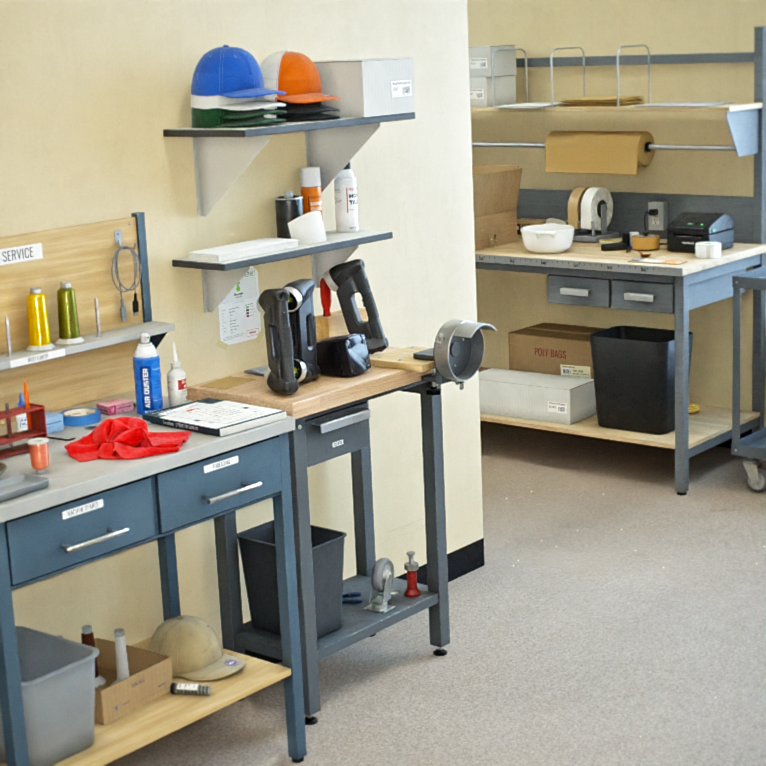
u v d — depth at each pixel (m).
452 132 5.019
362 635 4.333
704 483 6.257
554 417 6.510
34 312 3.693
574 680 4.422
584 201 6.632
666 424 6.243
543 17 6.934
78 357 3.885
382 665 4.588
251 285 4.386
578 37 6.841
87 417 3.809
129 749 3.528
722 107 6.079
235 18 4.229
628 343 6.222
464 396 5.221
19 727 3.270
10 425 3.564
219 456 3.640
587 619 4.874
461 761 3.959
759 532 5.628
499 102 6.882
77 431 3.757
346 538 4.825
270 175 4.398
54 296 3.807
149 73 4.016
